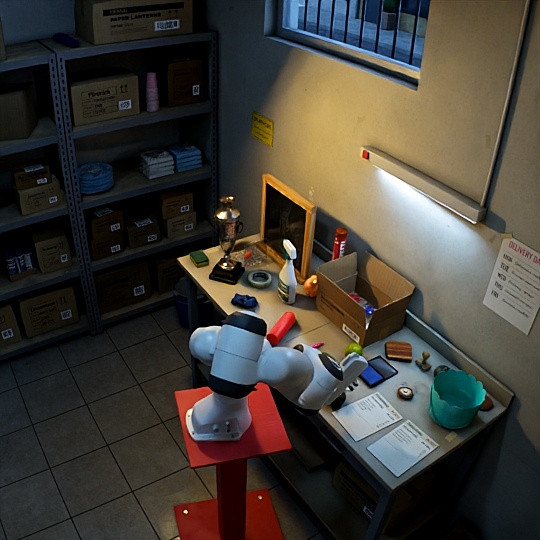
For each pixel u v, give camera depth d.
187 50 3.233
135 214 3.430
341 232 2.300
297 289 2.459
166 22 2.703
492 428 2.017
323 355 1.634
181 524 2.403
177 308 3.520
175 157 3.258
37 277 3.073
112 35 2.583
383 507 1.762
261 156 2.884
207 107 3.080
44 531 2.313
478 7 1.530
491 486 2.099
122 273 3.416
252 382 1.304
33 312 3.188
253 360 1.312
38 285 3.040
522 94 1.511
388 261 2.281
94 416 2.918
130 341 3.436
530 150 1.551
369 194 2.257
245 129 2.938
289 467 2.467
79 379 3.138
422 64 1.801
